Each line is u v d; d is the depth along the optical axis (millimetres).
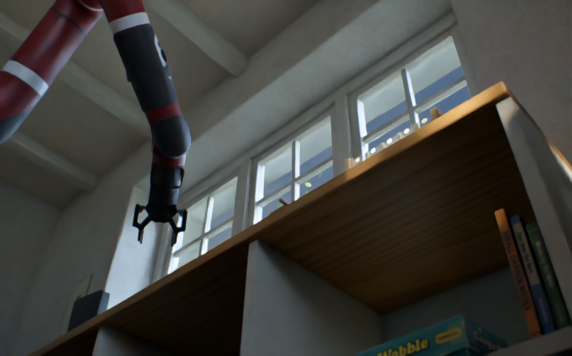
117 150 2952
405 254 1012
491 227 948
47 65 1283
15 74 1245
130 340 1260
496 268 1042
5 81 1236
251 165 2452
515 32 1384
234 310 1175
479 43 1458
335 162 2025
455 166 838
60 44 1303
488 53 1414
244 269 1058
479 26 1493
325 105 2244
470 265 1035
